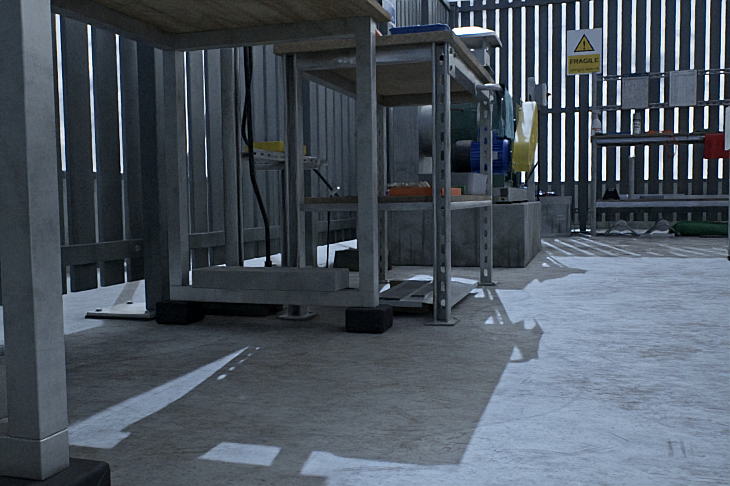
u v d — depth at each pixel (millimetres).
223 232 2552
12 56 679
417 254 3515
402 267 3464
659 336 1691
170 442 993
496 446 960
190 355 1551
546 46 6571
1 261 699
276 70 3066
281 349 1601
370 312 1769
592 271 3164
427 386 1270
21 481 704
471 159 3676
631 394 1202
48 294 708
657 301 2247
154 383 1316
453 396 1204
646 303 2209
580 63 6404
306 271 1818
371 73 1759
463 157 3683
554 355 1504
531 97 4092
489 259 2723
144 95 2051
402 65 2167
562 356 1494
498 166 3671
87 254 1858
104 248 1923
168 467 900
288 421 1080
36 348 694
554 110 6559
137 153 2111
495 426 1043
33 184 688
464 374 1353
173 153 1939
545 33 6566
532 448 950
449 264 1899
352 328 1786
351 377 1341
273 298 1879
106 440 1005
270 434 1021
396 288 2289
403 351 1563
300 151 2002
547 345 1606
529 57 6623
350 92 2427
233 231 2106
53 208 714
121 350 1613
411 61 1891
